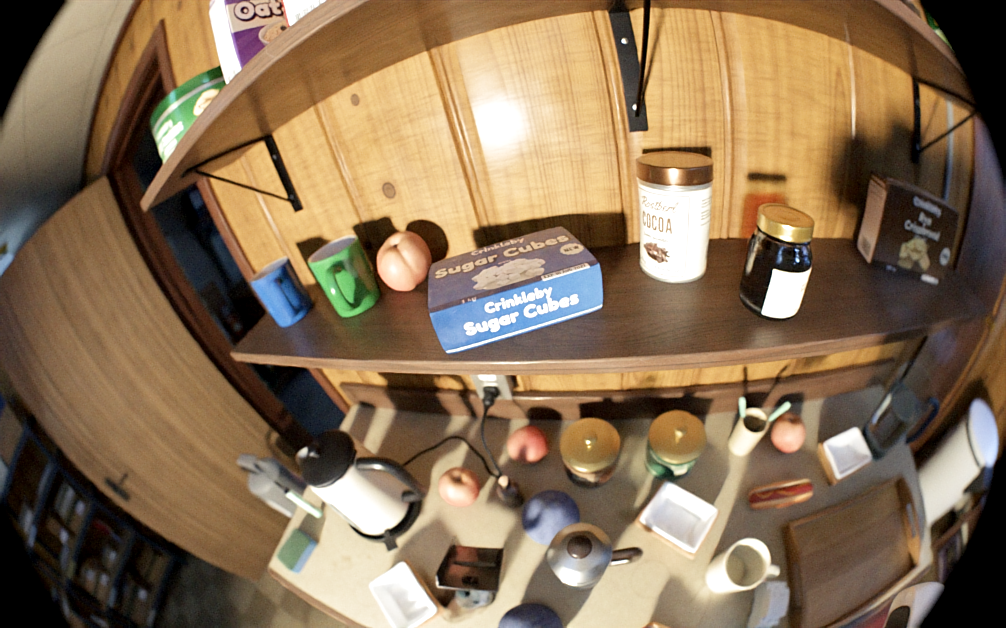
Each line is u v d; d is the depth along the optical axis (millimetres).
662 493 437
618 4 197
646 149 325
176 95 187
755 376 494
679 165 250
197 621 709
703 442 440
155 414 798
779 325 224
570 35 261
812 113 212
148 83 341
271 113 280
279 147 414
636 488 496
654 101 286
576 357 271
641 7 214
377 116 365
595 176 363
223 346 1205
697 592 306
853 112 176
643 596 337
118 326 665
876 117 153
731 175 309
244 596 963
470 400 685
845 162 223
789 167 270
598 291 299
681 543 353
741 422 442
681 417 490
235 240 561
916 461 467
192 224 1840
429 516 548
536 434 572
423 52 302
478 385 613
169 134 209
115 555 546
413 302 418
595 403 602
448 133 367
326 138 397
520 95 320
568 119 327
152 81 348
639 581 360
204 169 334
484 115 344
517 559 448
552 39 269
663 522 411
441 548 489
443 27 223
